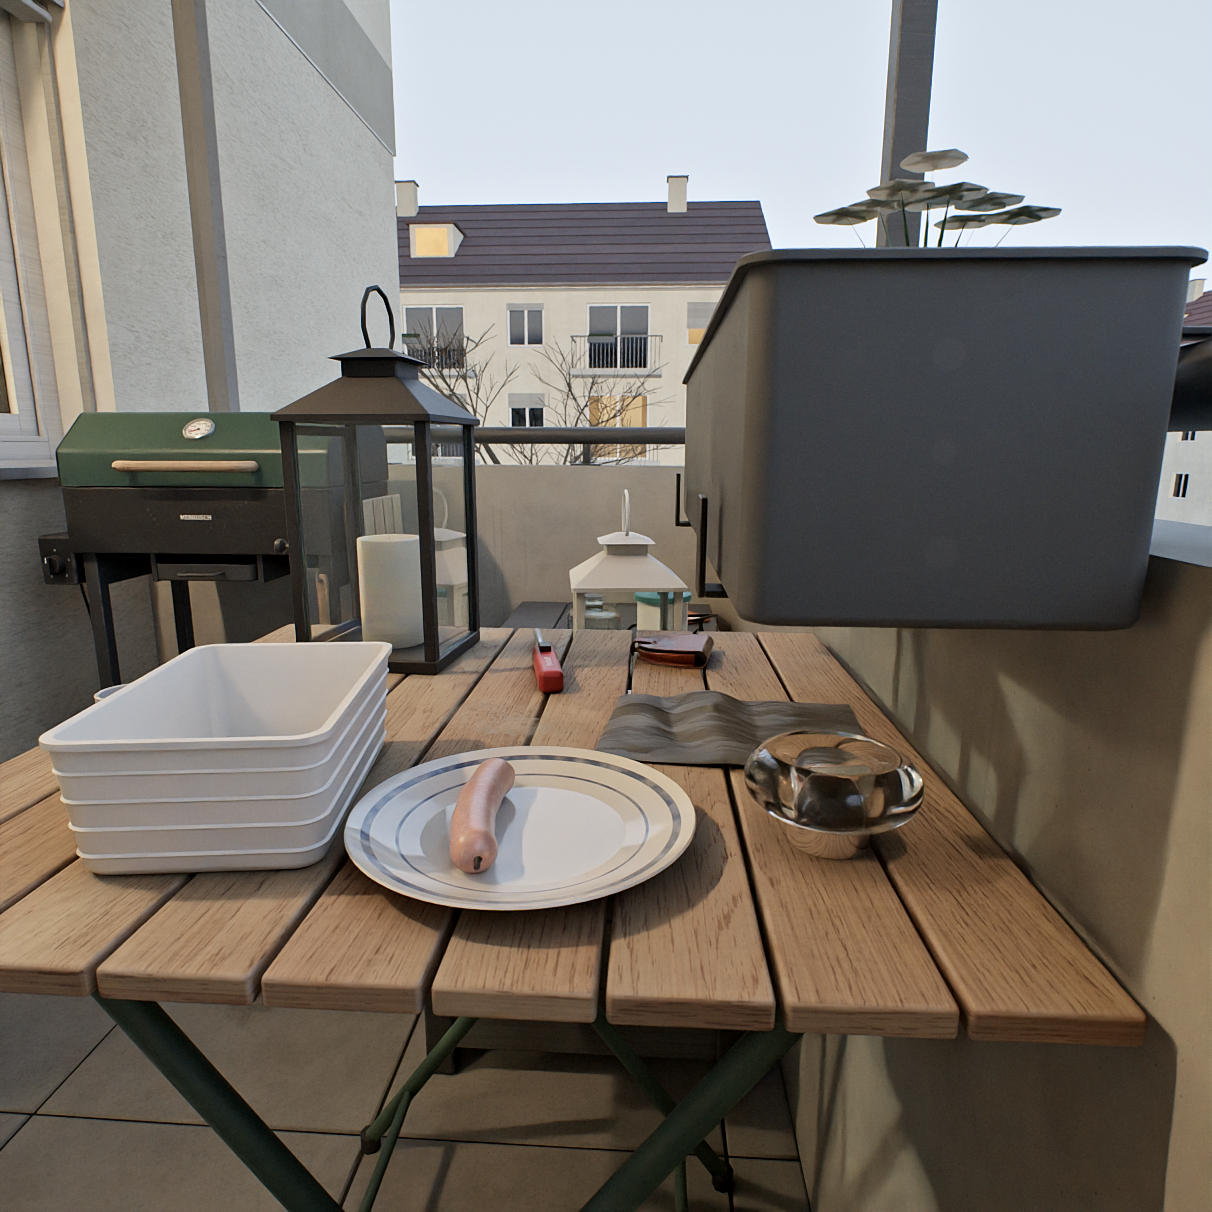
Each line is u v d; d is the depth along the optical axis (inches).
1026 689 17.79
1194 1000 12.15
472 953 13.99
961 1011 13.05
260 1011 52.60
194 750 15.63
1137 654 13.76
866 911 15.31
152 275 84.56
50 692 71.09
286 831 16.30
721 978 13.36
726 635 37.95
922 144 33.79
